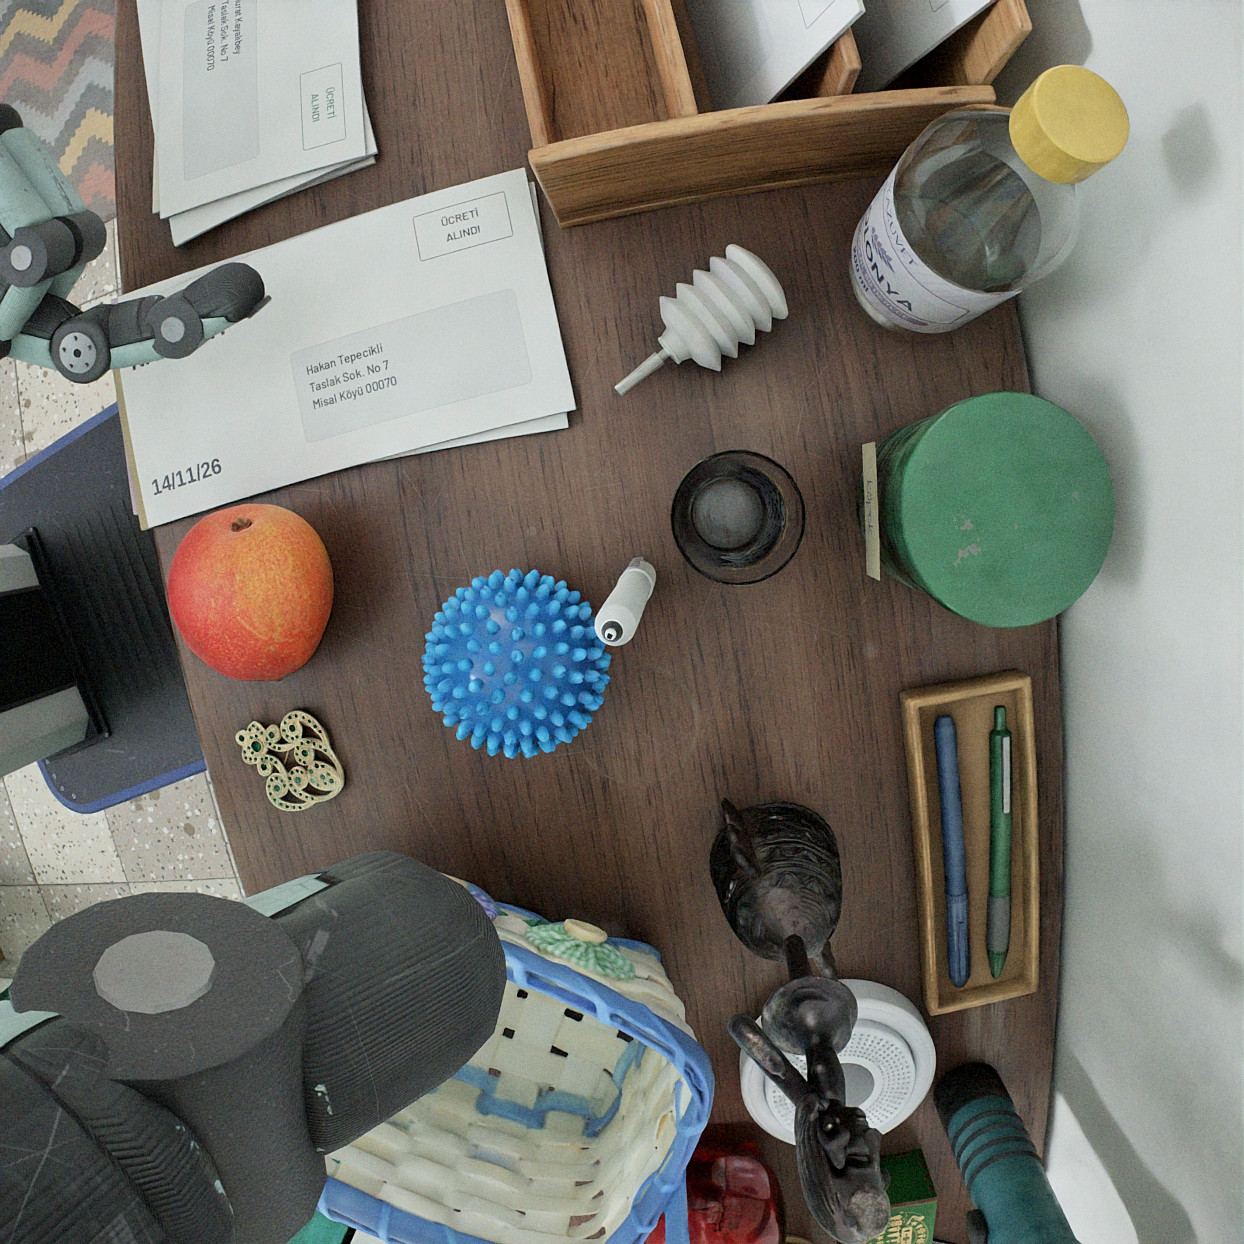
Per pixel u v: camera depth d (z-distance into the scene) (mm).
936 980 360
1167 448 239
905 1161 389
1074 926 367
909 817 362
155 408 343
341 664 366
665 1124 295
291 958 59
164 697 954
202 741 378
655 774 366
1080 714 344
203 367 338
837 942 375
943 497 254
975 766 351
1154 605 266
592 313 332
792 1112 366
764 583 348
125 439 346
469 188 319
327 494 353
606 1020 261
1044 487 251
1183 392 222
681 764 364
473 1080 376
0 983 1282
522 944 299
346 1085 58
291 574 299
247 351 336
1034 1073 384
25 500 922
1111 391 269
